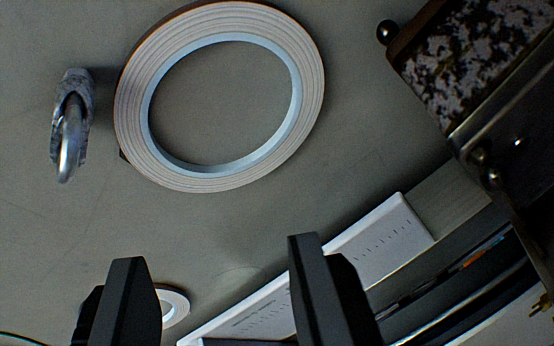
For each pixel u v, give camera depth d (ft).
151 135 0.550
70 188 0.582
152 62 0.450
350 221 1.013
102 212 0.655
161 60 0.452
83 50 0.419
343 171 0.813
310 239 0.249
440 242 0.831
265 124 0.627
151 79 0.468
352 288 0.225
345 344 0.177
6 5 0.337
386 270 0.831
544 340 0.703
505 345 0.731
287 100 0.602
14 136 0.466
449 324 0.943
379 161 0.832
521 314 0.701
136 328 0.220
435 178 0.884
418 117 0.754
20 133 0.467
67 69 0.429
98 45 0.423
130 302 0.218
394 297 1.086
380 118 0.715
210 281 1.012
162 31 0.423
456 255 0.999
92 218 0.658
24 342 0.981
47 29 0.380
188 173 0.627
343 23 0.520
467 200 0.803
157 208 0.700
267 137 0.653
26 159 0.504
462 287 0.955
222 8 0.427
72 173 0.383
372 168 0.844
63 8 0.371
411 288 1.084
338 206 0.925
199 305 1.120
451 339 0.790
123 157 0.555
